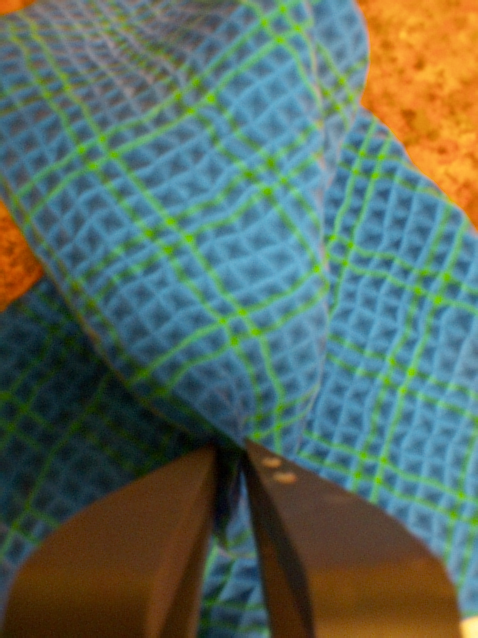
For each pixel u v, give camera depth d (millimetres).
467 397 151
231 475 124
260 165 129
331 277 157
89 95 140
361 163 161
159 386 122
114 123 134
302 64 134
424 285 152
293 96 132
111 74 146
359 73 157
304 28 133
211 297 127
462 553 142
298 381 133
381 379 153
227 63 132
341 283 157
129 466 135
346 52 154
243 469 138
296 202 129
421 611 63
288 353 131
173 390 121
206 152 130
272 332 130
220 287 127
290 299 129
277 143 130
